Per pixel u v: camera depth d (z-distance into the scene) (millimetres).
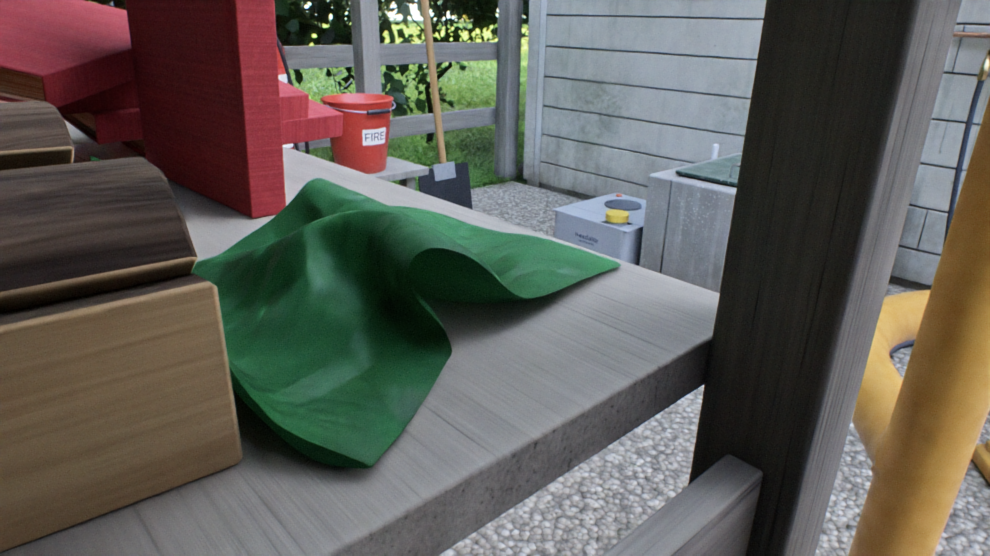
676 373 271
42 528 168
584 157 3048
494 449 209
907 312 1044
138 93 530
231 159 434
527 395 239
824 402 254
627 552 234
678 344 277
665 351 271
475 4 4518
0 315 161
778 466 272
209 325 179
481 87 7249
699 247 2014
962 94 1911
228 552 167
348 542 172
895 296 1079
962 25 1871
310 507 183
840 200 229
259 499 186
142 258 177
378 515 181
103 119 526
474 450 208
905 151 232
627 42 2725
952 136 1953
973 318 614
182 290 173
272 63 411
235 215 441
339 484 192
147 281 184
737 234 261
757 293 261
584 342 278
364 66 2255
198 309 176
